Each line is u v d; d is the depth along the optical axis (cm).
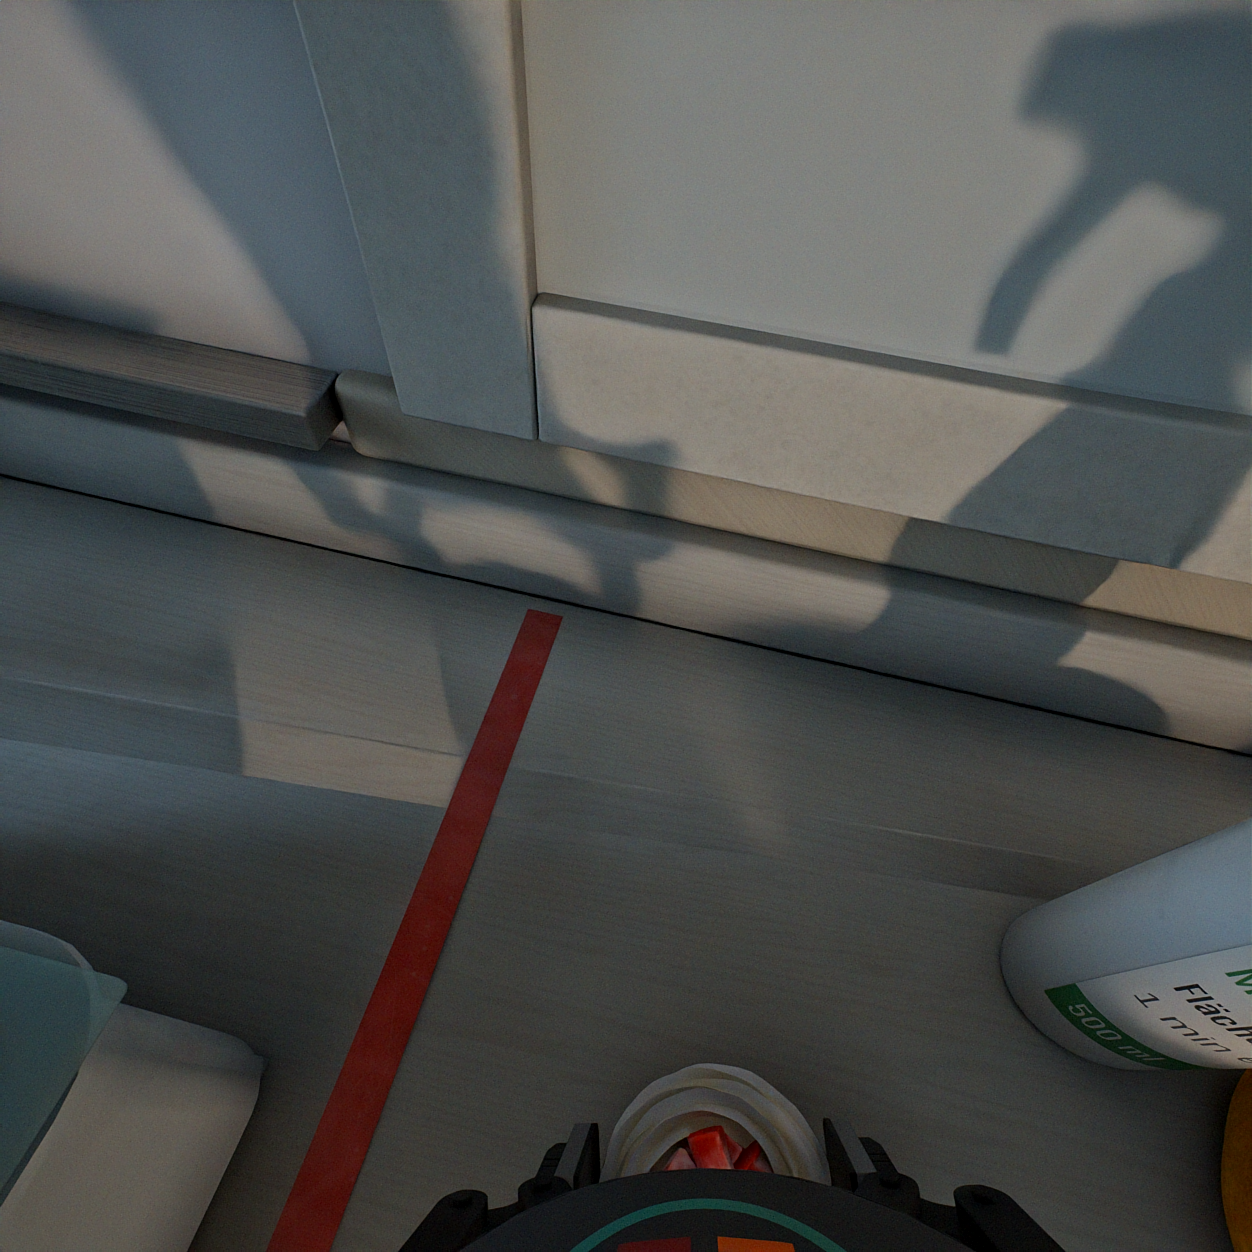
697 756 30.4
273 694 31.2
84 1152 14.6
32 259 28.3
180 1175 18.7
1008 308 19.2
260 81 20.8
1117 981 20.3
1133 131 15.7
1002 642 29.4
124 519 36.7
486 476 30.3
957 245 18.2
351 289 25.7
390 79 17.5
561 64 17.2
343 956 25.3
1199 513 21.9
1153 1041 20.6
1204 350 18.9
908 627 30.0
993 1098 23.7
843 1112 23.3
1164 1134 23.4
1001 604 28.3
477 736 30.5
